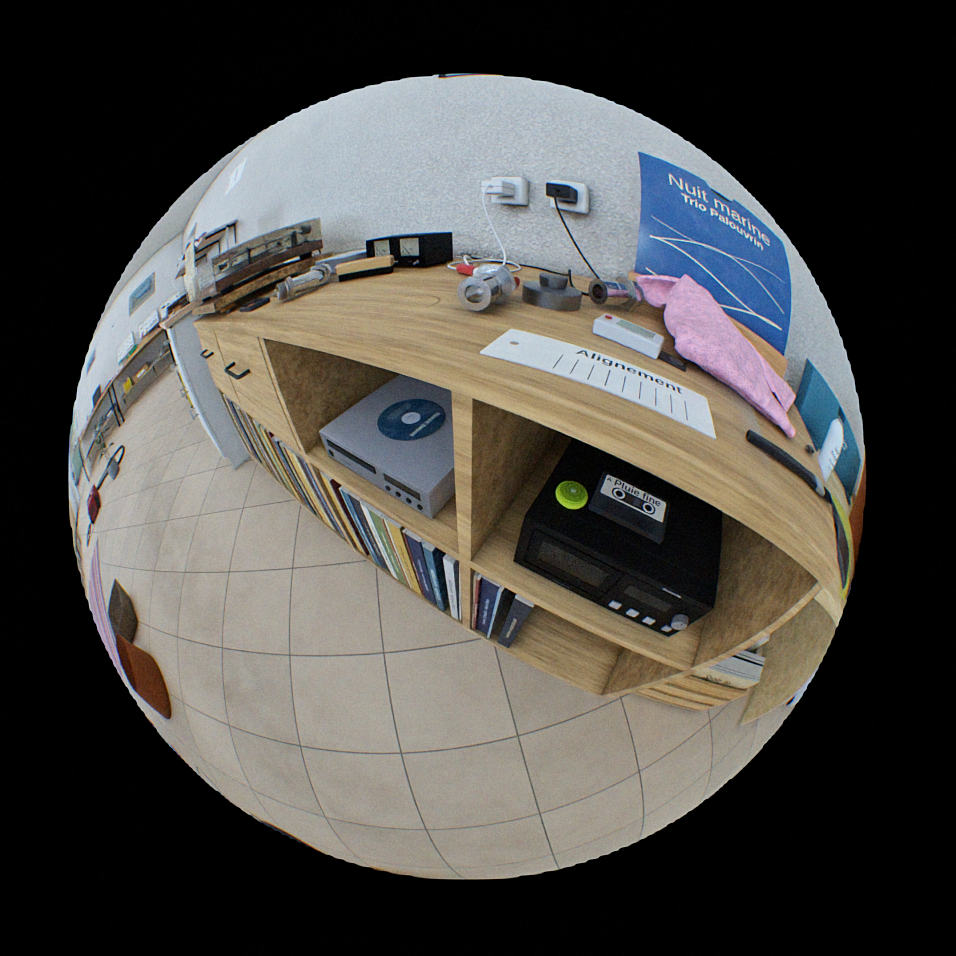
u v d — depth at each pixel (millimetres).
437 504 459
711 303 227
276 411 526
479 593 512
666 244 296
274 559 928
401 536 542
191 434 1464
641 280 313
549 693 666
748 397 193
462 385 215
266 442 789
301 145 396
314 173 540
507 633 579
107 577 586
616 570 303
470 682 699
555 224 455
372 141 400
